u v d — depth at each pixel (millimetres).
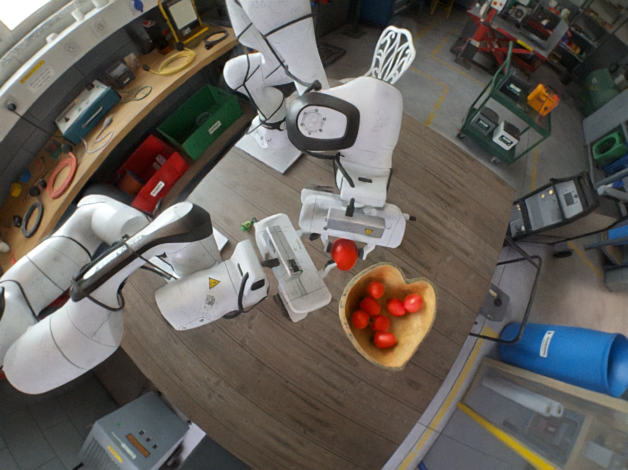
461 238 759
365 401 598
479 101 2022
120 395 1134
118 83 775
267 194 802
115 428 693
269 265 290
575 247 1503
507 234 1382
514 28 1616
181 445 1059
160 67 832
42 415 612
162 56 895
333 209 316
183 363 622
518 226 1233
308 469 522
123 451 619
